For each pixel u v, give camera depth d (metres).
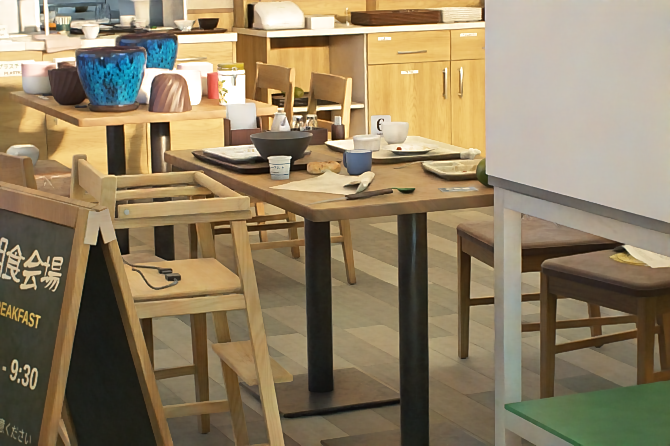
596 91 3.372
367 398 4.754
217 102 6.230
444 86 8.938
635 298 4.262
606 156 3.358
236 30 8.903
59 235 3.073
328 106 8.729
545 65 3.554
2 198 3.261
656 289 4.233
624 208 3.312
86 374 3.351
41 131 8.120
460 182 4.125
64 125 8.160
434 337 5.527
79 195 4.043
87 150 8.225
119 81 5.896
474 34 8.960
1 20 8.662
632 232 3.322
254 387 4.894
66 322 2.999
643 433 3.652
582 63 3.413
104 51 5.862
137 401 3.198
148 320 4.798
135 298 3.741
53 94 6.242
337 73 9.112
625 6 3.246
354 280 6.382
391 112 8.838
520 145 3.687
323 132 4.918
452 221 7.729
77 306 3.003
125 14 9.329
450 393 4.854
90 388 3.361
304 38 9.126
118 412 3.292
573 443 3.614
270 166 4.235
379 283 6.396
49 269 3.088
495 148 3.797
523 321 5.727
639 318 4.250
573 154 3.478
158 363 5.263
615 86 3.304
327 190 4.031
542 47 3.559
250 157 4.486
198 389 4.476
